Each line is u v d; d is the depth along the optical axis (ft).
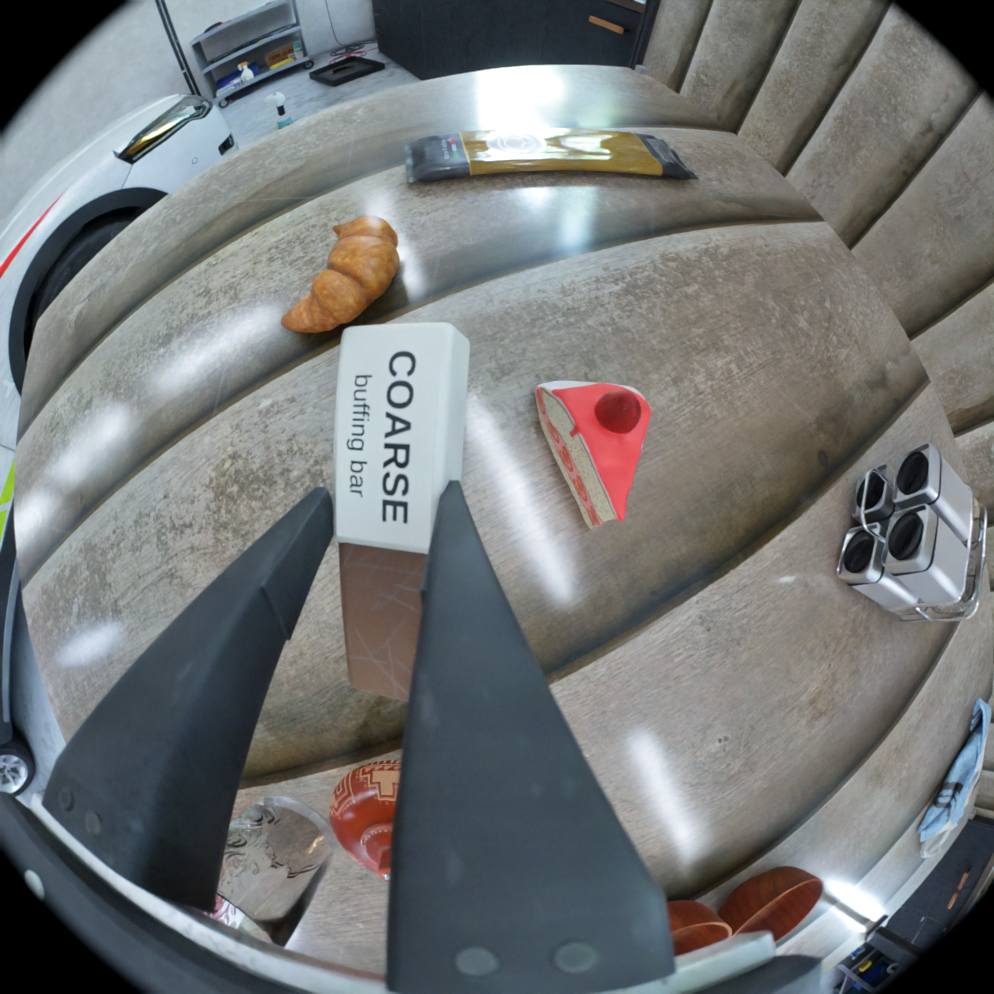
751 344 1.089
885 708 0.865
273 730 0.805
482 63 3.376
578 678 0.879
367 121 1.280
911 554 0.652
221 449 0.943
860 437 1.057
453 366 0.369
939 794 0.709
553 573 0.926
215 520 0.904
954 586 0.576
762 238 1.216
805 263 1.213
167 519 0.894
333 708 0.833
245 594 0.242
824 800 0.796
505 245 1.109
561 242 1.123
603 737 0.851
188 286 1.054
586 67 1.529
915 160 0.584
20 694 2.364
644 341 1.061
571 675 0.880
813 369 1.093
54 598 0.788
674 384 1.039
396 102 1.328
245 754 0.190
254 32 3.887
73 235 1.682
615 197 1.192
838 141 0.909
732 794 0.815
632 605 0.919
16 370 1.549
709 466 0.997
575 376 1.026
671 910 0.621
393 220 1.120
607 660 0.890
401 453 0.370
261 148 1.248
